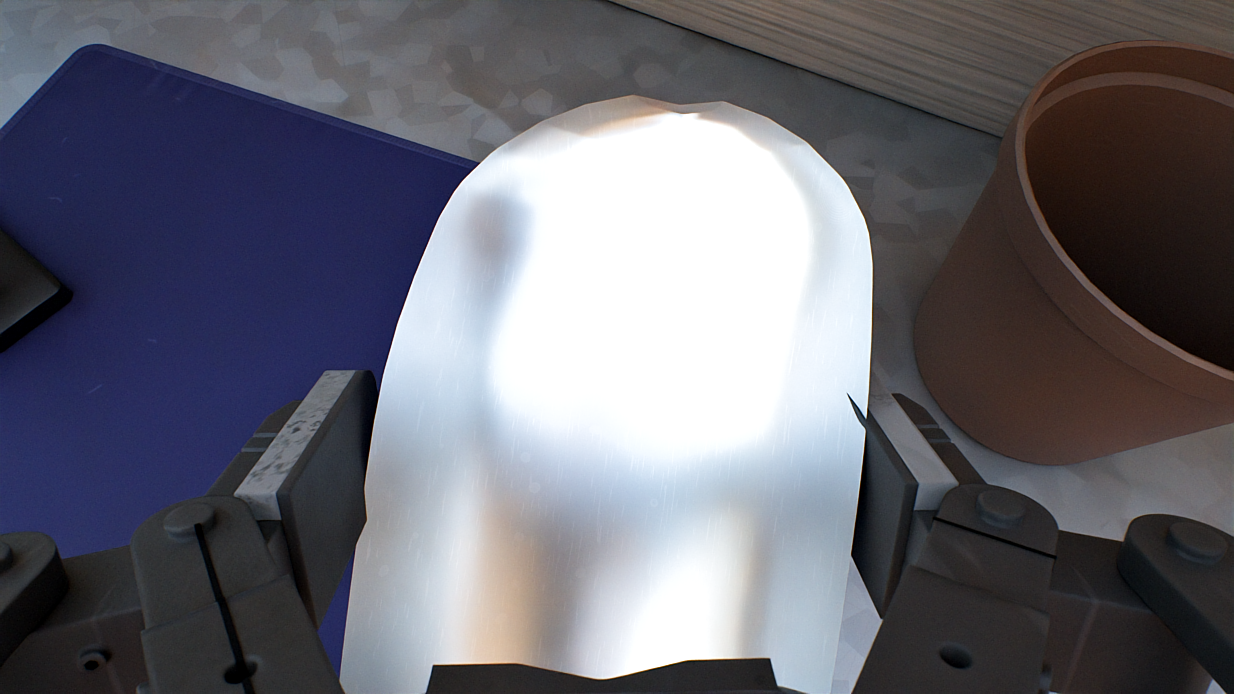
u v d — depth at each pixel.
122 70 0.277
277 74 0.284
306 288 0.241
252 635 0.062
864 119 0.293
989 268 0.190
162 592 0.074
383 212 0.256
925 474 0.094
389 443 0.123
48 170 0.255
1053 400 0.192
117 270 0.240
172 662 0.060
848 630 0.207
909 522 0.095
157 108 0.270
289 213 0.254
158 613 0.071
